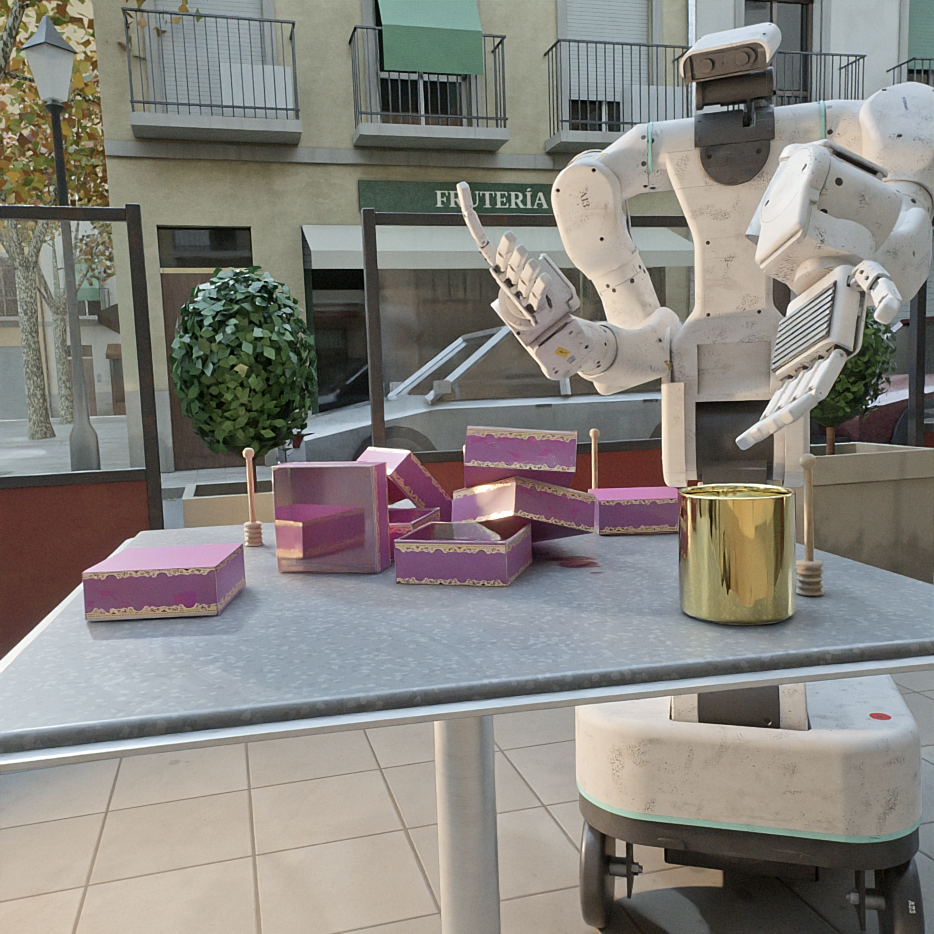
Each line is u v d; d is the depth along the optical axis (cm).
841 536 314.3
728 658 56.2
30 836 188.7
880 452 315.3
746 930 148.1
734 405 143.3
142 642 64.3
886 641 58.4
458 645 60.5
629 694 53.3
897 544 320.6
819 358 75.9
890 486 317.8
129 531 271.6
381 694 52.0
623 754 137.6
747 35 129.8
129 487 270.5
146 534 112.5
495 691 53.1
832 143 84.1
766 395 139.8
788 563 62.9
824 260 78.9
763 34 128.8
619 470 311.9
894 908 131.4
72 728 48.9
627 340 138.1
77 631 68.0
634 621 64.8
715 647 58.2
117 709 51.0
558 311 119.7
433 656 58.3
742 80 134.0
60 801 203.9
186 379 259.0
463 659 57.5
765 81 133.1
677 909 154.1
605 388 144.5
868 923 149.3
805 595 70.3
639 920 151.4
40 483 263.1
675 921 150.9
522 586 76.9
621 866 148.9
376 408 286.3
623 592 73.5
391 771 211.4
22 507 263.5
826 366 72.8
